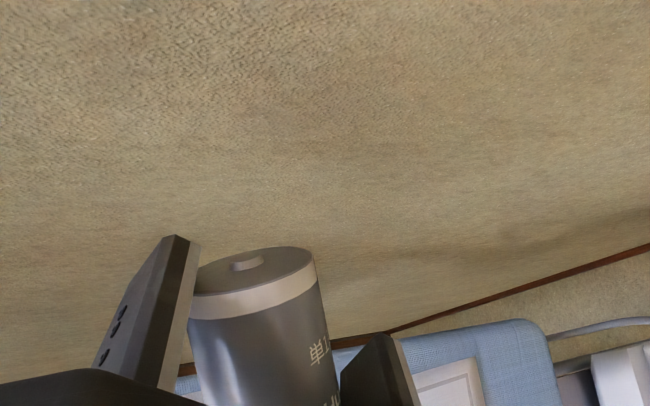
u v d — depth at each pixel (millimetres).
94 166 173
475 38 148
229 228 262
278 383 134
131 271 299
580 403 406
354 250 362
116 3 109
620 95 206
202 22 120
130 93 140
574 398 404
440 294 702
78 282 299
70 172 174
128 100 142
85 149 162
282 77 147
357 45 140
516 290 811
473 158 239
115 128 154
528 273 680
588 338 714
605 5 146
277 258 146
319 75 150
